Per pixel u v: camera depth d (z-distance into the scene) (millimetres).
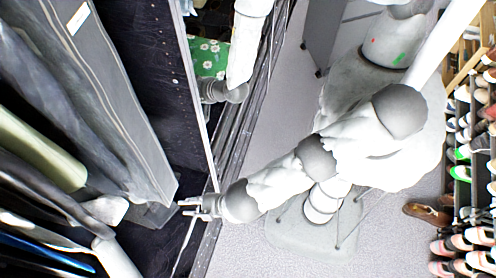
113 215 1216
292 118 2392
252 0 784
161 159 939
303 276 1906
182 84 831
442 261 1818
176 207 1241
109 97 613
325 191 1485
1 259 585
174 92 875
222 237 2011
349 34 2182
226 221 2055
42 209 722
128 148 769
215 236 1855
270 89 2510
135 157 805
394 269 1918
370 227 2030
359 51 985
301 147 709
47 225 1233
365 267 1925
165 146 1215
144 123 777
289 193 717
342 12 1973
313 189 1693
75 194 1283
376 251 1965
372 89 928
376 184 1012
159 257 1177
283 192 716
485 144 1794
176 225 1229
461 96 2190
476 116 1973
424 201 2102
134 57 793
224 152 1494
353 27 2134
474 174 1800
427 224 2035
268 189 717
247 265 1936
